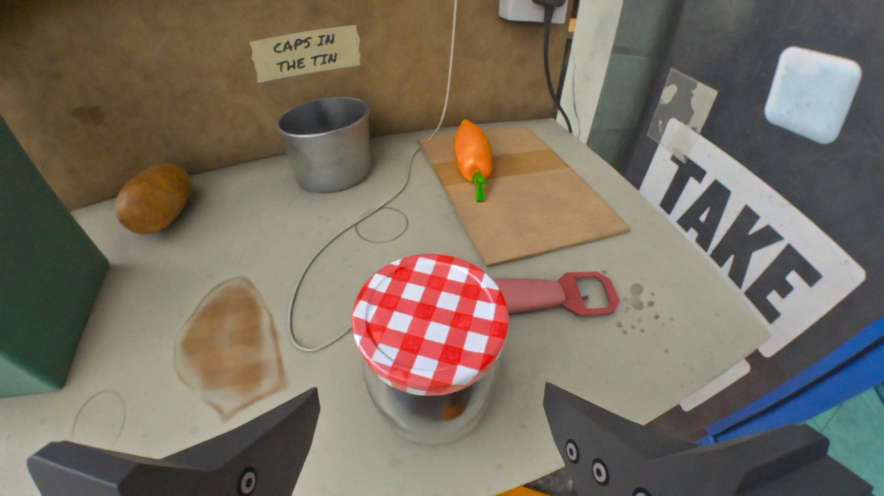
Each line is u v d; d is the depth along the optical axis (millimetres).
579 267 289
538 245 300
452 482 170
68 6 200
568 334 241
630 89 606
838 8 215
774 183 368
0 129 146
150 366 206
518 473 173
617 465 70
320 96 385
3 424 147
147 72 284
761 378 421
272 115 380
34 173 182
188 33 277
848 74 232
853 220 266
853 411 785
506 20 381
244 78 336
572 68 649
